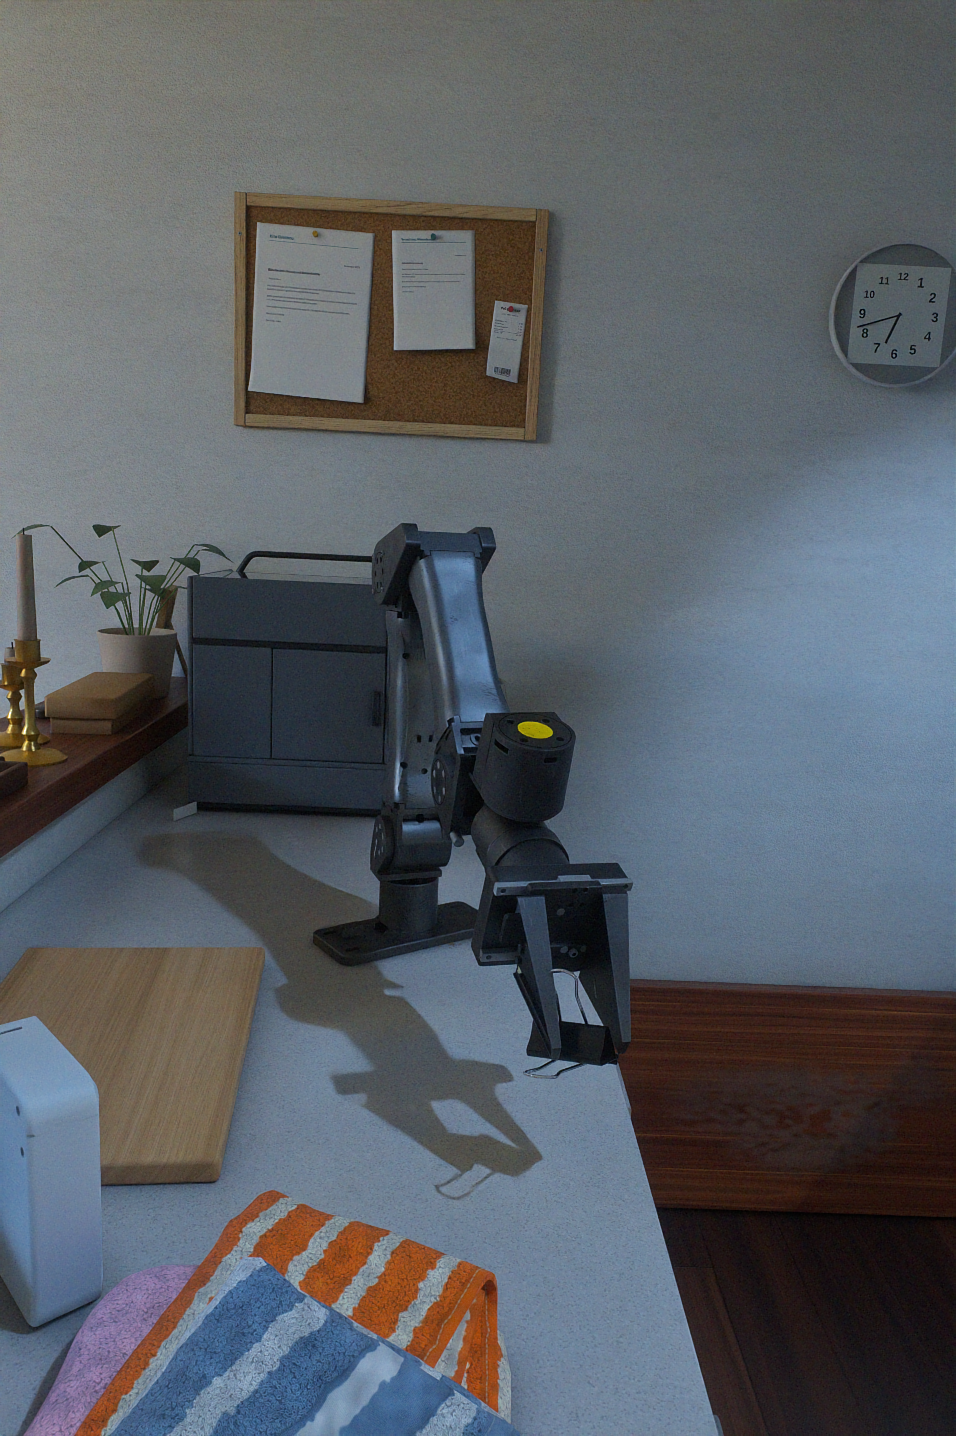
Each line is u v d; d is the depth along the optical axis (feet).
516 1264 1.969
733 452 6.295
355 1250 1.690
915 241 6.082
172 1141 2.204
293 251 6.008
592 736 6.616
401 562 3.017
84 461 6.252
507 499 6.329
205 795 4.863
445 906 3.715
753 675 6.556
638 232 6.051
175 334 6.122
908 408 6.260
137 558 6.365
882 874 6.818
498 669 6.526
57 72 5.849
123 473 6.268
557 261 6.075
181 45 5.832
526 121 5.931
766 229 6.058
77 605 6.414
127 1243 1.974
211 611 4.701
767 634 6.508
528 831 2.439
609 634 6.494
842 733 6.635
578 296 6.114
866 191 6.027
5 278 6.051
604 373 6.198
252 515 6.326
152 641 5.515
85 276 6.055
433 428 6.187
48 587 6.391
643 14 5.835
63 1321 1.777
